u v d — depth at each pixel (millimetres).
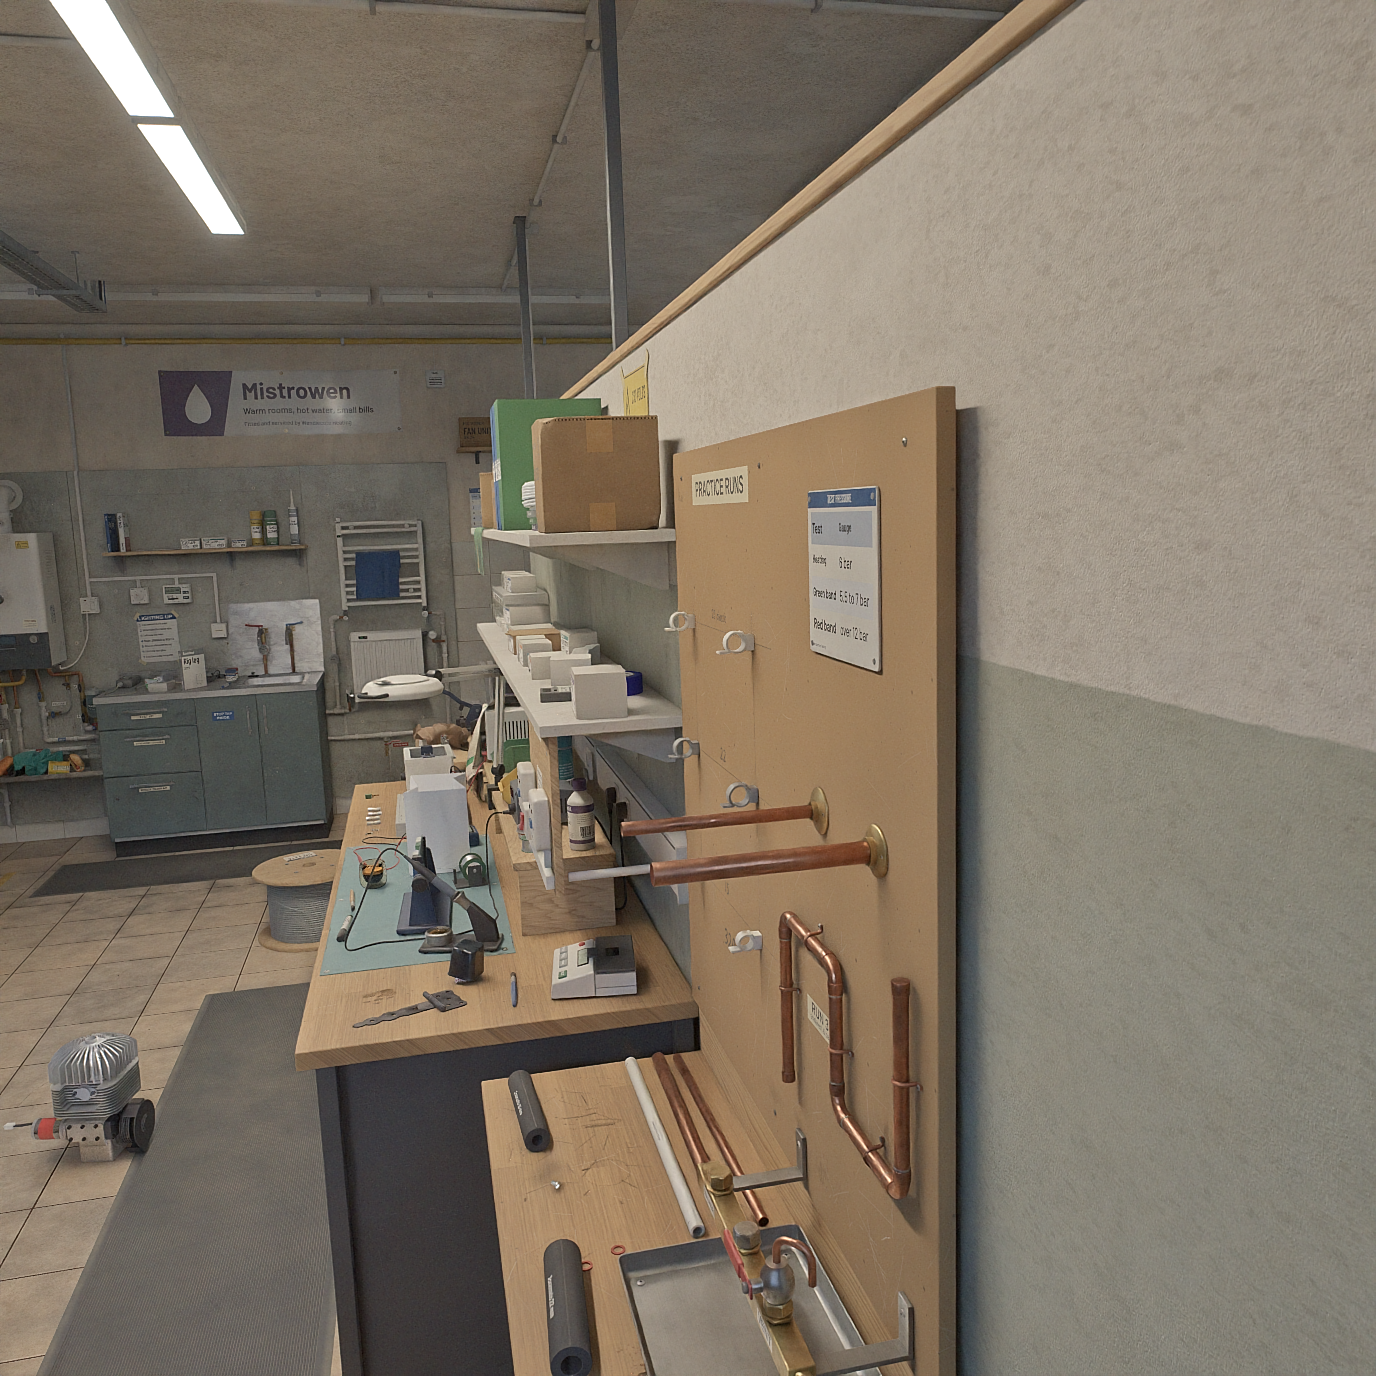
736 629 1542
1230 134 623
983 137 881
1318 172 565
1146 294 702
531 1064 2049
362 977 2218
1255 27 599
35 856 6239
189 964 4611
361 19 2583
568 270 5295
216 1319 2529
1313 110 566
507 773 3220
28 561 6049
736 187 4032
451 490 6827
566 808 2652
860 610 1092
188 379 6418
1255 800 638
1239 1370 684
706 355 1731
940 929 980
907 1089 1044
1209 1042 691
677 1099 1791
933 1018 1000
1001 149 857
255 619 6637
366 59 2807
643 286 5729
